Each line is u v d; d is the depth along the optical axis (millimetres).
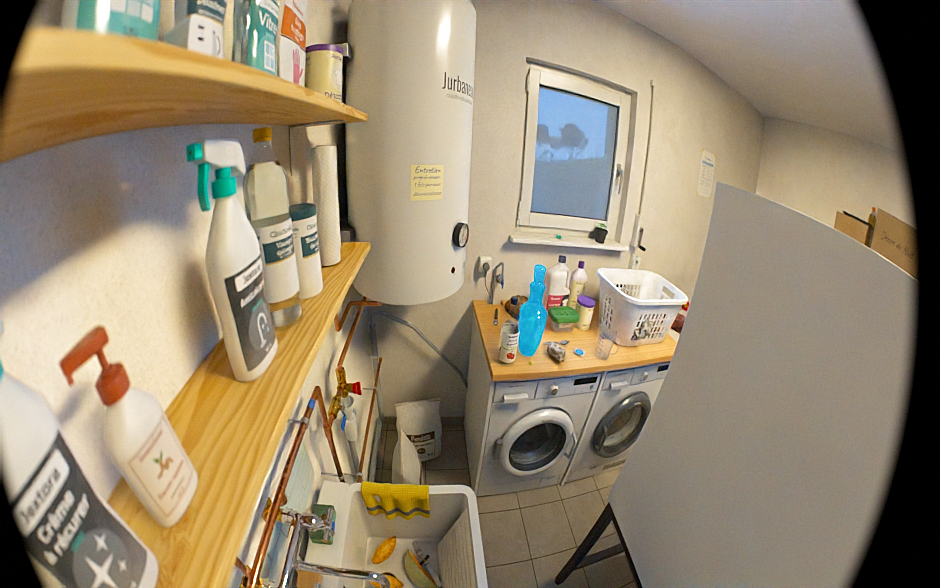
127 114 120
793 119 942
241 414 272
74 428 91
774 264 295
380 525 811
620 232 1636
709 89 1263
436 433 1716
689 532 420
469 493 756
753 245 347
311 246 505
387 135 834
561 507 1470
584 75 1332
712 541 341
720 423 408
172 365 265
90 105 66
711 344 466
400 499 740
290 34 373
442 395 1962
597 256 1671
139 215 203
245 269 296
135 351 198
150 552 101
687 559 396
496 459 1382
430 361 1852
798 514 152
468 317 1755
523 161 1511
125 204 178
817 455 148
